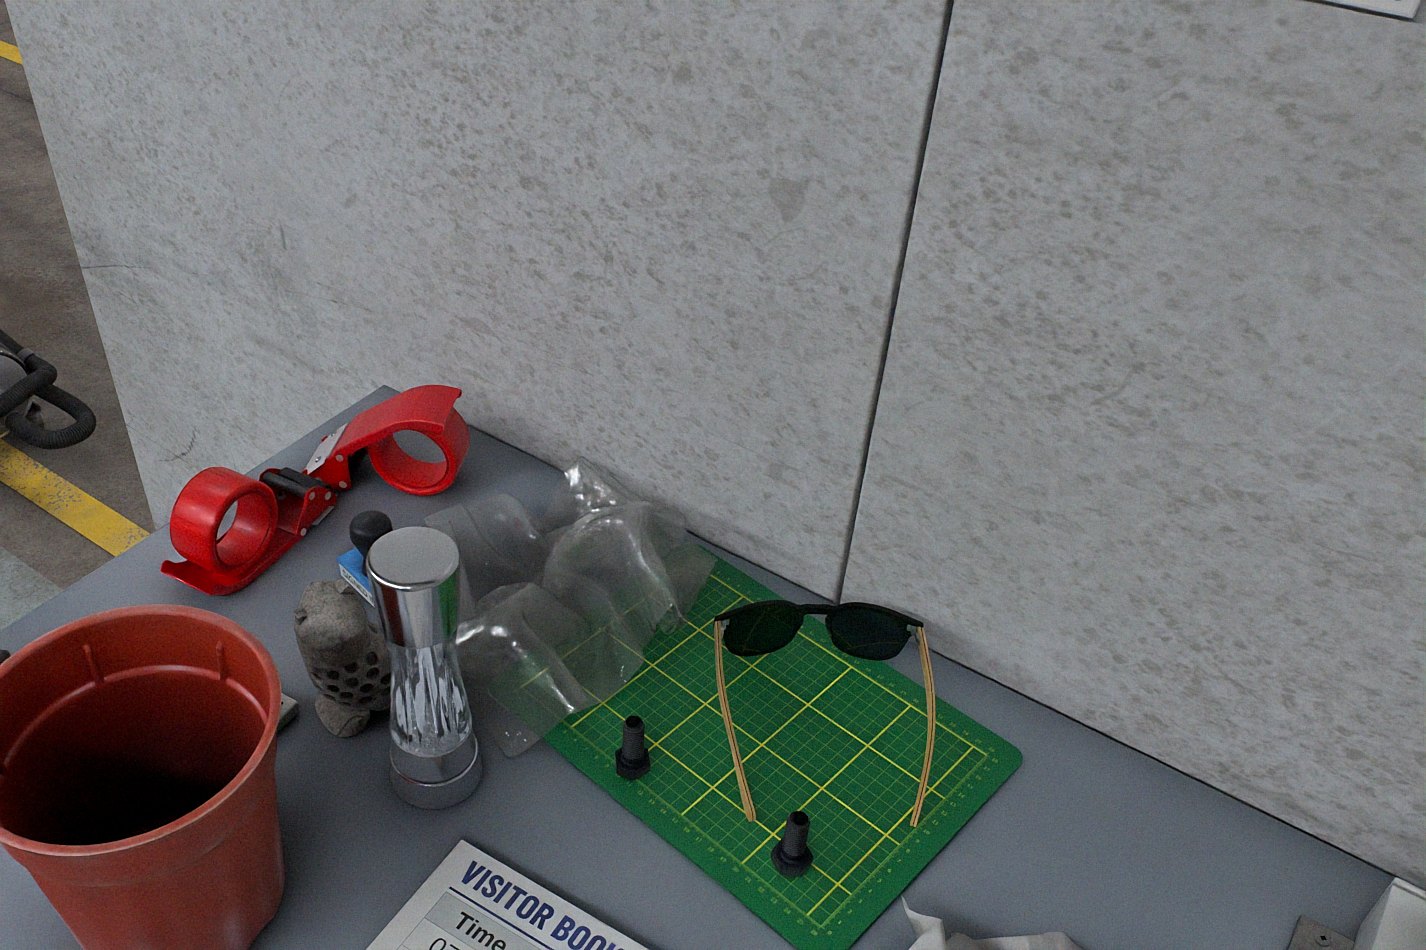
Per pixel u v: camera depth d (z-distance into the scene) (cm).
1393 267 60.9
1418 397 63.2
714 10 76.2
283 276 118.9
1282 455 69.1
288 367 126.8
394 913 74.4
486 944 71.7
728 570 96.7
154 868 61.6
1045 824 79.7
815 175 77.9
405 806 80.2
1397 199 59.3
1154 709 83.2
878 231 77.2
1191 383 70.1
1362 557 69.3
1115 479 76.1
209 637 70.7
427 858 77.3
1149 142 64.8
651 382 96.1
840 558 93.7
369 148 102.0
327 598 80.1
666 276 89.6
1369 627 71.1
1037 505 80.5
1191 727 82.2
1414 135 57.5
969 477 82.6
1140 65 63.1
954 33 68.0
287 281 118.9
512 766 82.7
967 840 78.7
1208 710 80.7
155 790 77.5
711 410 93.8
